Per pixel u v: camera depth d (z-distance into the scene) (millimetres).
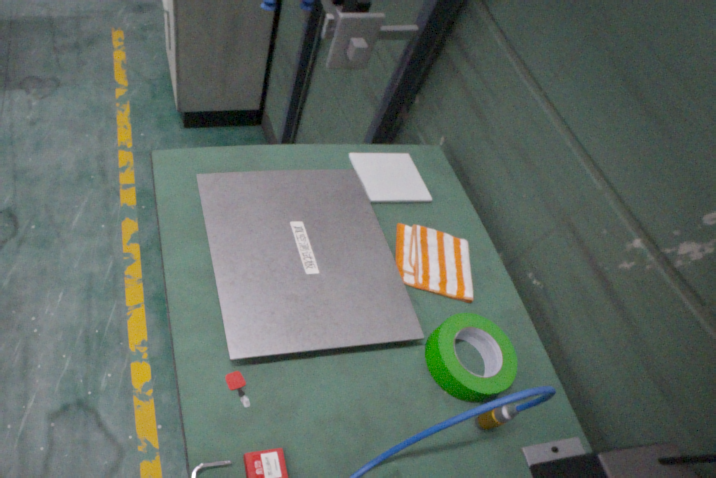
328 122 1203
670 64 417
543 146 537
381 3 850
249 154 654
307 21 1107
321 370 515
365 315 524
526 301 604
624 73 449
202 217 595
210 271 559
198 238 579
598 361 503
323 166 655
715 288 395
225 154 651
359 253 562
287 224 572
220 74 1638
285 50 1451
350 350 528
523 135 564
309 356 521
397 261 582
